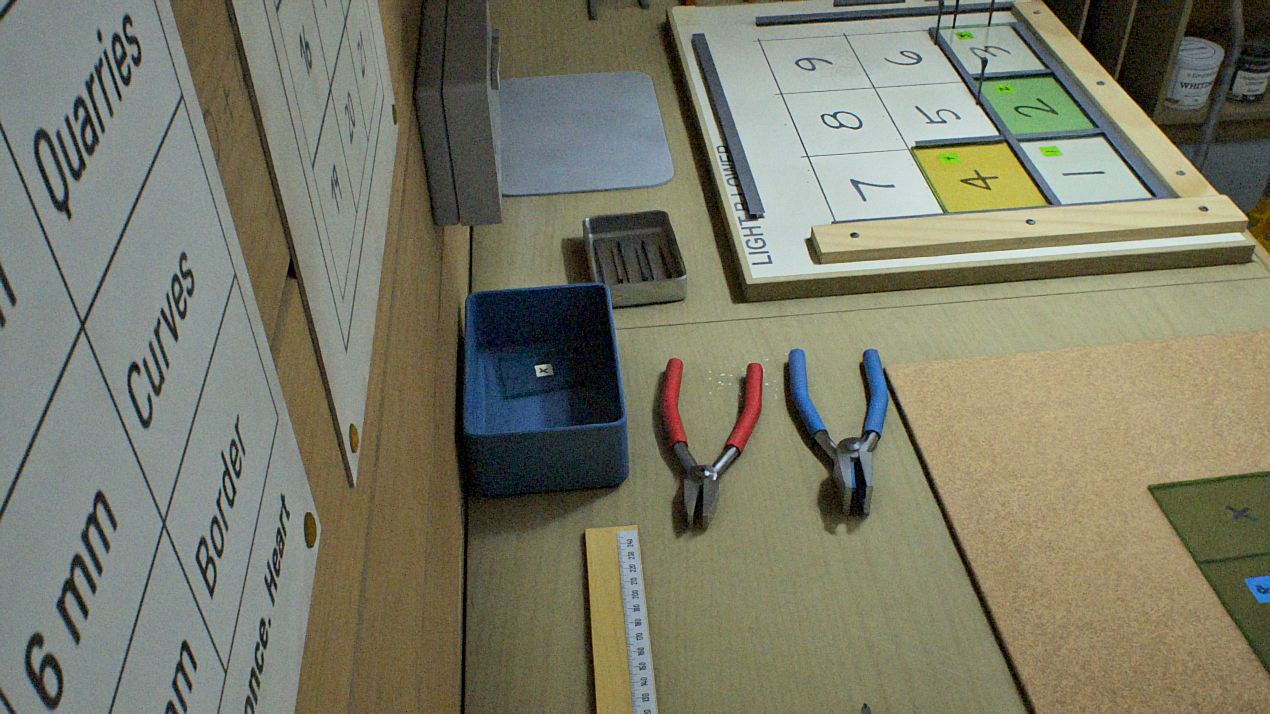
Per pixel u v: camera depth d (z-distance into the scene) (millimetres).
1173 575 674
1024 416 780
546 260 942
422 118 646
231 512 235
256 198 282
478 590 683
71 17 175
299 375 312
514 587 684
